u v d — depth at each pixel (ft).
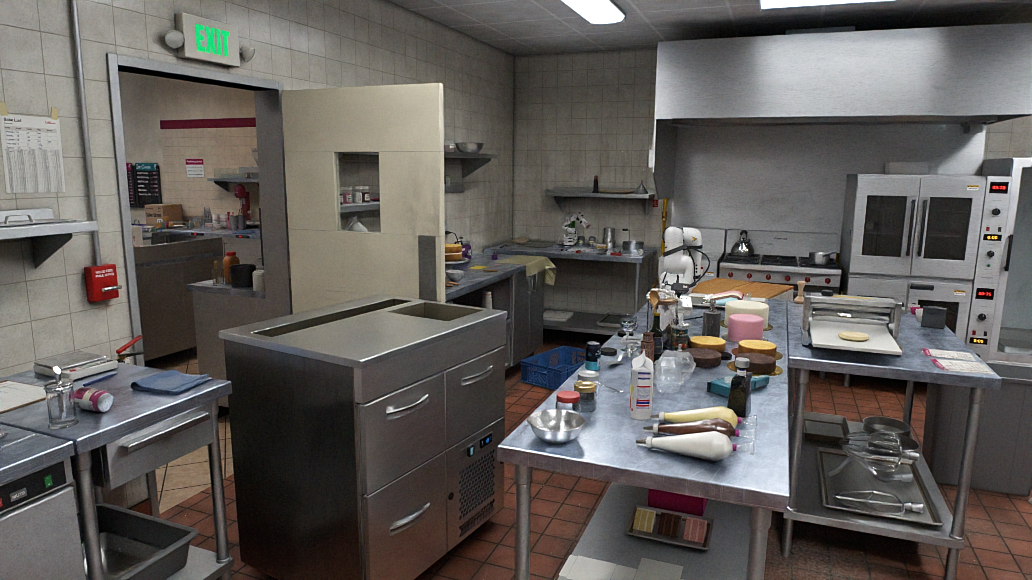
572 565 7.852
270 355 7.783
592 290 21.775
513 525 10.088
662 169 18.010
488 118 19.988
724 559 7.995
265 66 11.340
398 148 10.926
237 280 13.342
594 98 20.727
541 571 8.932
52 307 8.249
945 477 11.437
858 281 15.993
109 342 9.015
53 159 8.122
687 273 9.403
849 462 10.060
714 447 5.459
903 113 14.640
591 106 20.802
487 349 9.194
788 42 15.258
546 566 9.046
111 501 9.206
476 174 19.499
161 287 17.287
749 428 6.301
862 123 17.620
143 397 6.968
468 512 9.184
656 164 17.108
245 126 25.929
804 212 19.007
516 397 15.767
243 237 23.789
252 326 8.469
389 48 14.803
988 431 11.059
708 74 16.013
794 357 8.732
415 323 8.727
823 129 18.476
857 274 16.118
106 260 8.887
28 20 7.715
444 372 8.386
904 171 17.078
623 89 20.353
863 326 9.635
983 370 8.163
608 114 20.647
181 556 7.613
